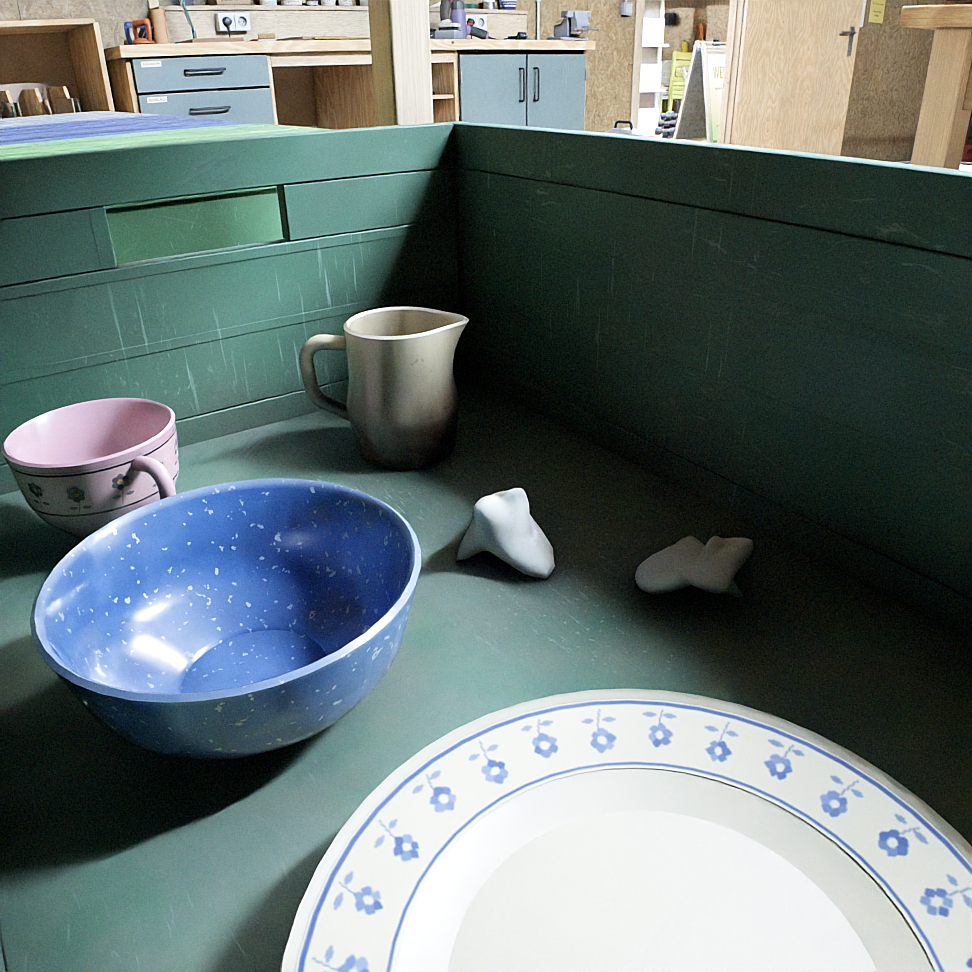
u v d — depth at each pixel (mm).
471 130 531
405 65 561
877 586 370
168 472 376
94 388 476
